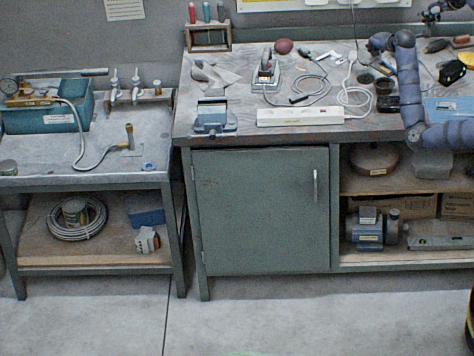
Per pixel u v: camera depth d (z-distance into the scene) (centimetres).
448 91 348.6
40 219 412.6
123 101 387.2
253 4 362.1
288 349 373.4
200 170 349.5
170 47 388.4
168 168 357.5
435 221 396.6
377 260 382.1
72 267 391.1
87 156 372.4
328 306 389.0
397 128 333.9
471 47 369.8
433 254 382.2
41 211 416.6
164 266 388.1
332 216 364.1
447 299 386.8
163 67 394.6
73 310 396.8
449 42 372.4
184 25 381.7
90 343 382.5
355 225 380.7
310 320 384.0
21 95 382.3
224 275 386.4
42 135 384.9
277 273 384.8
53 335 386.9
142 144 374.7
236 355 270.2
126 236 400.9
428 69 360.1
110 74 397.6
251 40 381.0
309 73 363.1
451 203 389.7
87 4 376.8
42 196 424.2
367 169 366.5
